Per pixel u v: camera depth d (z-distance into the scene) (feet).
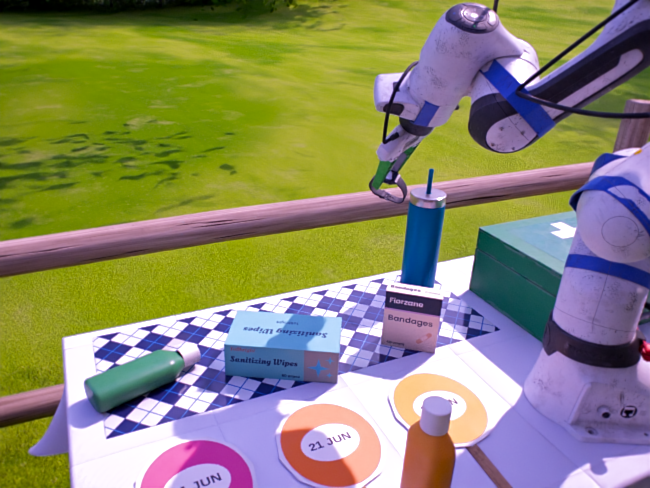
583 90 2.246
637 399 2.526
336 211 4.930
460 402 2.735
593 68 2.169
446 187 5.418
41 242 3.955
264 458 2.374
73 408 2.601
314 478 2.274
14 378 6.279
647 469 2.407
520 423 2.633
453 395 2.781
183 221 4.373
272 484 2.252
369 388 2.820
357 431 2.526
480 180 5.654
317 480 2.266
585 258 2.475
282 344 2.799
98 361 2.924
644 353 2.476
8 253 3.862
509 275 3.419
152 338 3.132
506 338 3.284
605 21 2.092
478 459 2.410
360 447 2.439
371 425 2.566
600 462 2.431
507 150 2.490
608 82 2.218
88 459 2.329
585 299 2.427
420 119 2.766
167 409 2.617
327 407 2.663
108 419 2.542
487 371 2.988
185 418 2.572
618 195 2.025
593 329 2.446
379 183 3.335
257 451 2.408
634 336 2.534
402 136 2.934
